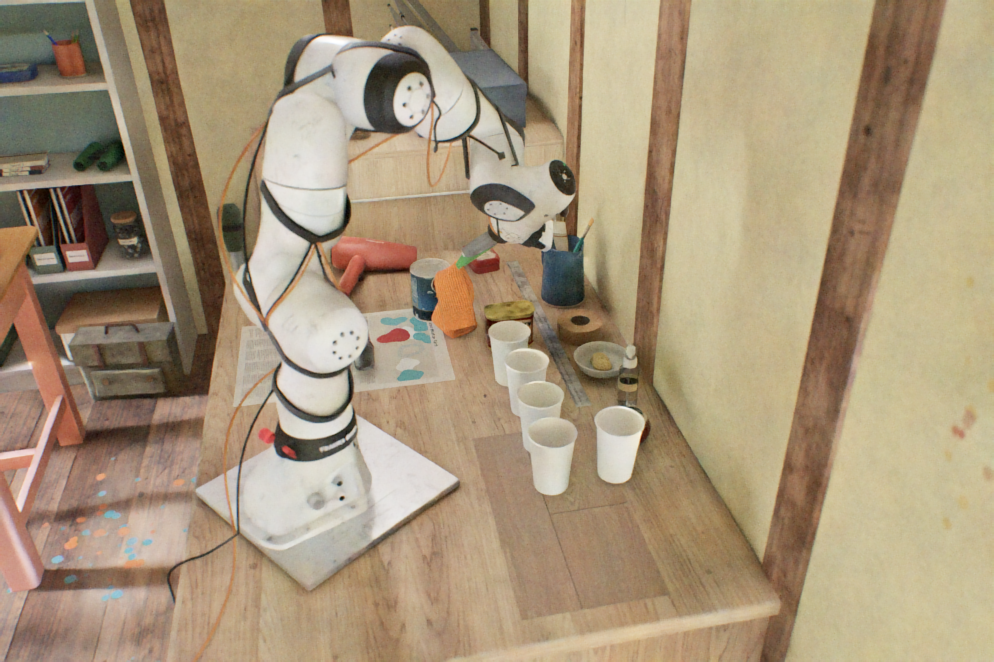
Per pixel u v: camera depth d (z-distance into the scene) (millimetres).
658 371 1617
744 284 1211
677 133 1384
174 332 3047
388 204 2095
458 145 2051
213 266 3307
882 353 906
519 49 2439
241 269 1241
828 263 974
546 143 2093
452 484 1392
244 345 1782
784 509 1155
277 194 1096
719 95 1218
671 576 1239
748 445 1262
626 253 1723
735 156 1191
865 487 968
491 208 1468
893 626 946
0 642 2190
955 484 815
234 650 1139
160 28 2827
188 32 2858
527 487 1402
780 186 1077
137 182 2798
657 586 1223
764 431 1204
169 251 3110
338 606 1200
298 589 1226
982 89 721
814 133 985
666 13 1352
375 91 1068
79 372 3141
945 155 775
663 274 1527
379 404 1602
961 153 755
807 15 970
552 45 2102
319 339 1114
